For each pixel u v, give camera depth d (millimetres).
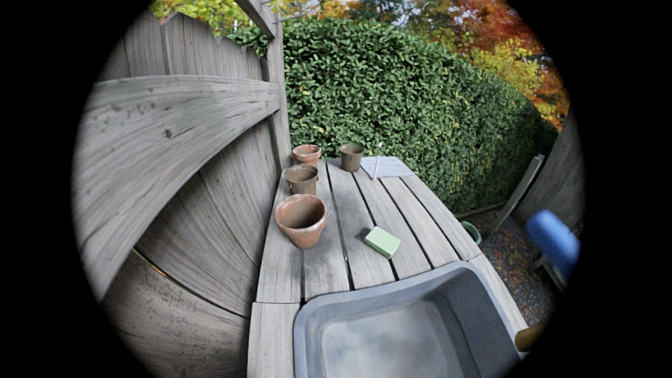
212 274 186
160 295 83
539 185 893
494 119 851
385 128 859
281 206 321
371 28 528
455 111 838
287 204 336
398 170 632
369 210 451
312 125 814
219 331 150
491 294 184
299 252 329
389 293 245
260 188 480
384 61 644
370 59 671
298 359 150
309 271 291
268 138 588
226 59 220
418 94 765
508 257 899
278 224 272
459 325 228
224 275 218
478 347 149
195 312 123
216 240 218
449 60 687
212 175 225
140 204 52
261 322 198
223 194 259
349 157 574
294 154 542
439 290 316
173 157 81
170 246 118
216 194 235
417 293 290
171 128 76
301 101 735
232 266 252
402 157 1032
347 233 374
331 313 269
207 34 139
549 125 918
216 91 129
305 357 153
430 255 305
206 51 154
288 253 326
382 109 799
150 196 60
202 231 185
